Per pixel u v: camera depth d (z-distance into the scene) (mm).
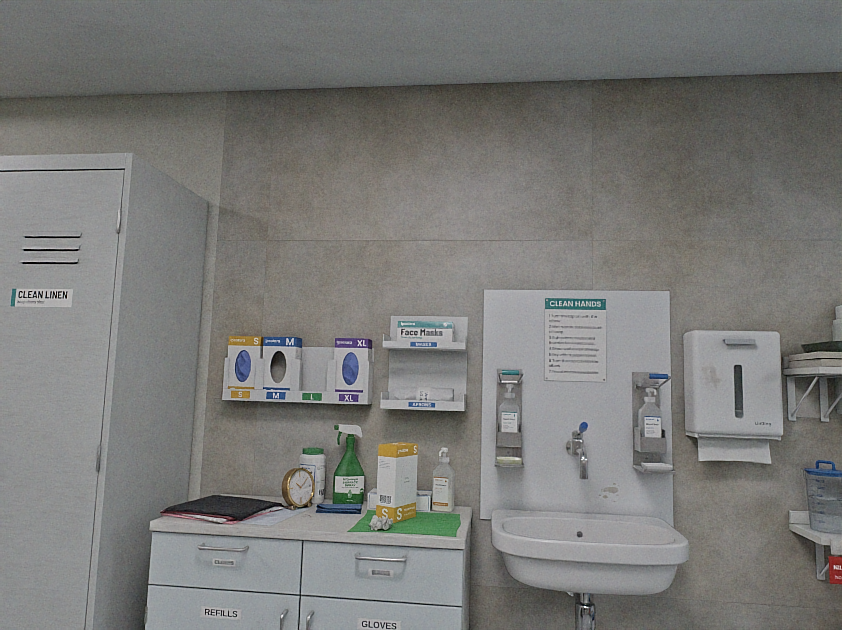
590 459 2075
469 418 2145
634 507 2041
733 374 1947
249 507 1861
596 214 2174
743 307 2079
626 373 2094
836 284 2052
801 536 1977
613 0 1779
